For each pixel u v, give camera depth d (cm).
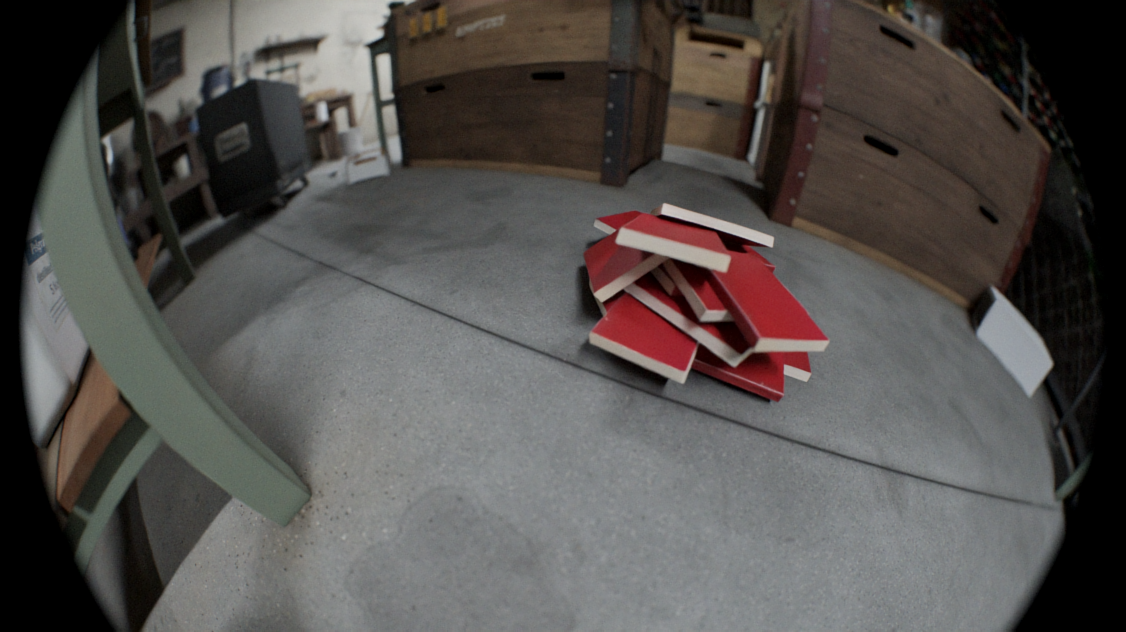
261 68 138.9
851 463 27.4
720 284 32.1
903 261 70.7
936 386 34.6
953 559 11.5
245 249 75.7
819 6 40.9
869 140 65.9
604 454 31.2
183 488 18.5
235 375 35.1
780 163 88.8
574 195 95.8
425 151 133.0
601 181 107.0
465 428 33.1
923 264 65.8
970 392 31.5
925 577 12.4
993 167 28.3
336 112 238.1
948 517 16.5
